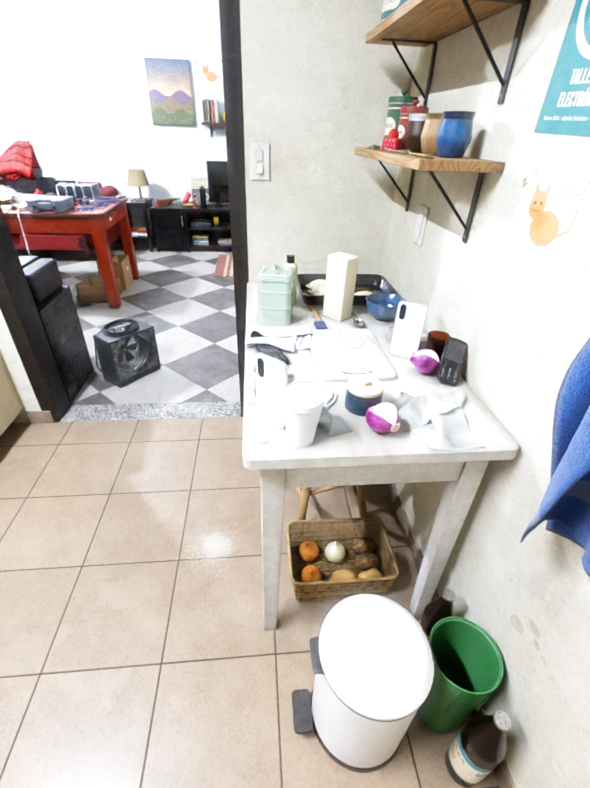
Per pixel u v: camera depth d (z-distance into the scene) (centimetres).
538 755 82.3
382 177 155.3
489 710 99.9
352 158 150.7
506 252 88.9
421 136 104.7
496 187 92.0
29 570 137.3
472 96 101.0
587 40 66.2
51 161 456.0
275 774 96.0
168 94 429.0
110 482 172.1
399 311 109.5
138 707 106.1
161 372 249.9
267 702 108.0
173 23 400.6
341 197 157.9
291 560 136.5
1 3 381.8
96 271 414.3
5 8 383.9
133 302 346.0
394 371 106.6
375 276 167.7
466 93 103.8
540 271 78.4
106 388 232.8
